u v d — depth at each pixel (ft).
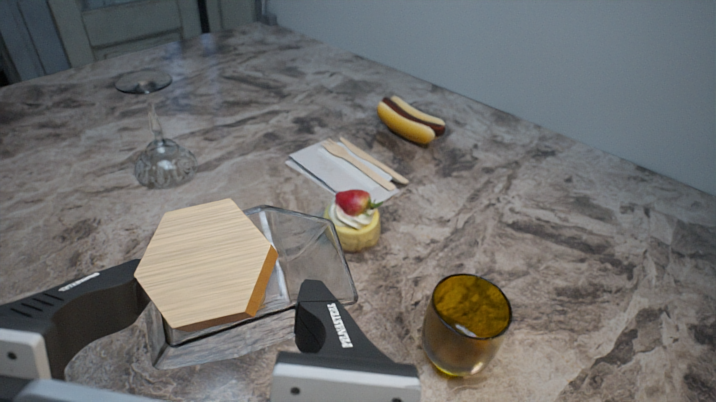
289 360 0.399
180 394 1.300
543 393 1.378
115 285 0.538
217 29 5.023
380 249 1.841
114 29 4.435
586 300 1.692
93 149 2.279
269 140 2.458
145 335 1.447
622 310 1.663
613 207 2.180
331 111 2.778
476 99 3.044
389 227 1.953
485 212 2.081
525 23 2.578
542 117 2.783
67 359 0.500
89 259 1.688
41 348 0.385
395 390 0.385
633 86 2.347
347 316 0.540
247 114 2.677
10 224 1.806
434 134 2.412
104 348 1.398
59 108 2.598
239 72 3.162
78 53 4.286
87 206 1.928
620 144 2.535
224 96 2.848
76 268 1.648
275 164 2.278
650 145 2.427
